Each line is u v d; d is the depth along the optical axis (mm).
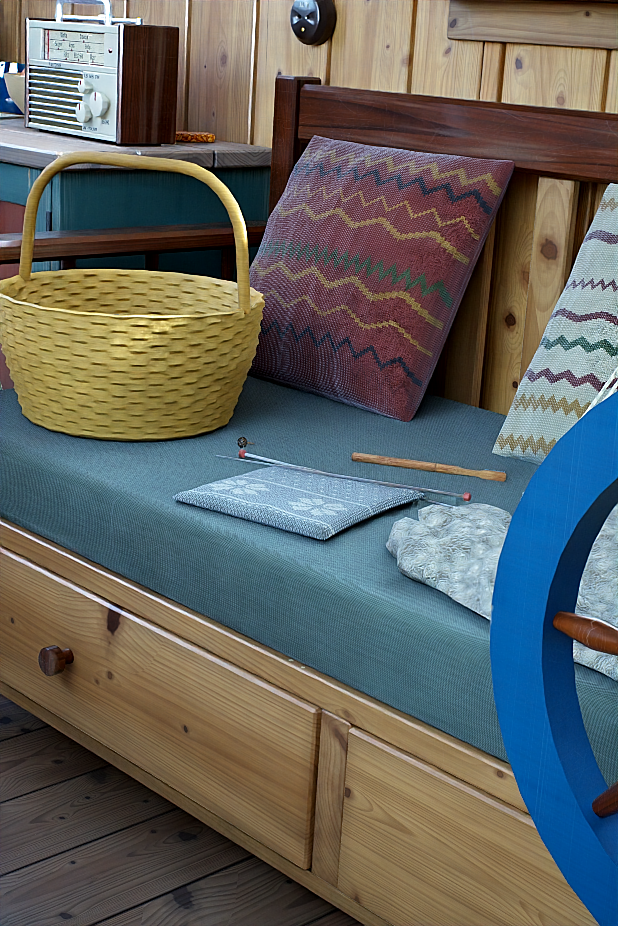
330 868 1490
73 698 1780
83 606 1735
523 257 2183
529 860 1288
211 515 1606
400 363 2035
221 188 1839
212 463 1796
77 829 1802
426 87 2270
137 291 2100
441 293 2047
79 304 2078
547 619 940
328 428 1986
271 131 2531
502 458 1893
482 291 2163
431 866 1377
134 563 1661
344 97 2283
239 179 2462
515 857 1299
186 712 1619
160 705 1652
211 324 1824
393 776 1396
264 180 2499
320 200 2171
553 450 912
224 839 1800
